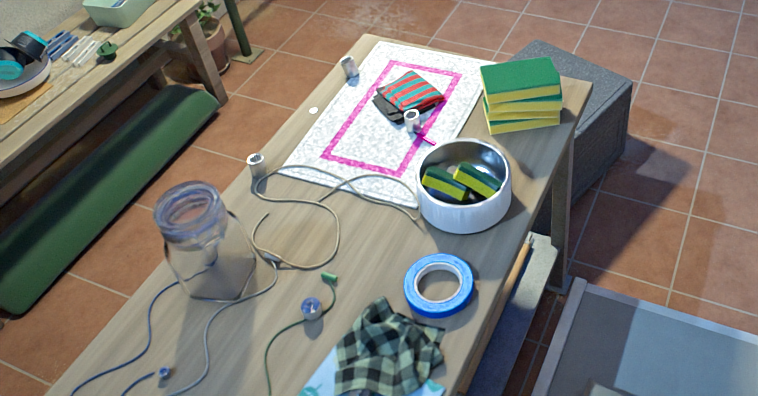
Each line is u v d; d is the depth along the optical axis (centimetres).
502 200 127.2
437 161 136.5
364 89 159.9
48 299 213.3
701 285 205.3
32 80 211.0
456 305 115.6
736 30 294.9
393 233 129.7
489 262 123.9
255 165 139.1
